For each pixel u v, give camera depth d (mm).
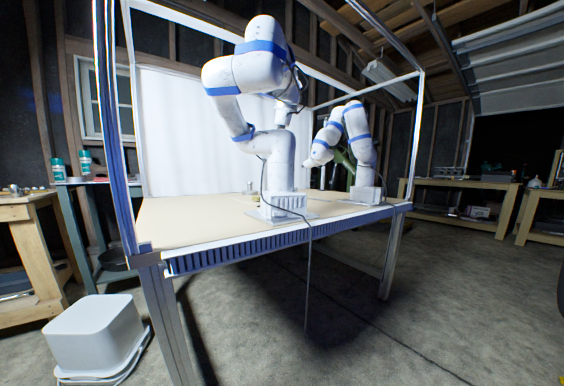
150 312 318
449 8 1335
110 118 235
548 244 1905
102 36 208
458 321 905
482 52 1465
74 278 1235
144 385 594
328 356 748
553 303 955
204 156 1053
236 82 338
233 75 330
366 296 1156
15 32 878
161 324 333
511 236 2236
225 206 715
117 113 237
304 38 2136
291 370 687
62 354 534
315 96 2423
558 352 653
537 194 1761
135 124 816
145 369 656
